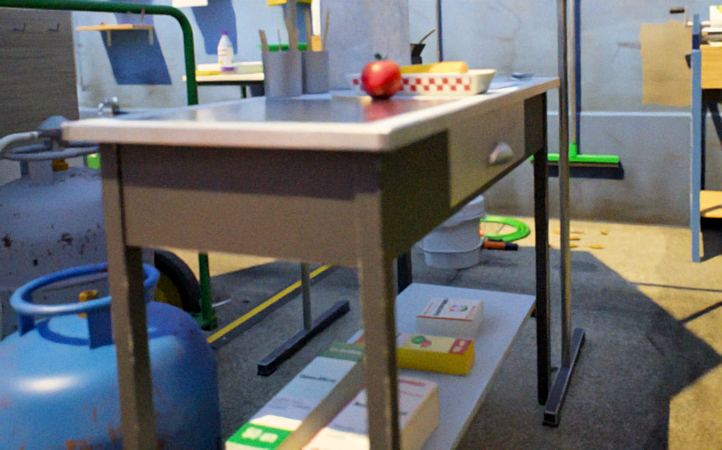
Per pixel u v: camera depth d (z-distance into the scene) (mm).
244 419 1464
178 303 1749
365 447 825
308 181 676
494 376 1150
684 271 2316
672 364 1655
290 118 720
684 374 1604
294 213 686
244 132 663
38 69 1654
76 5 1283
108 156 763
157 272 1054
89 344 932
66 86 1729
